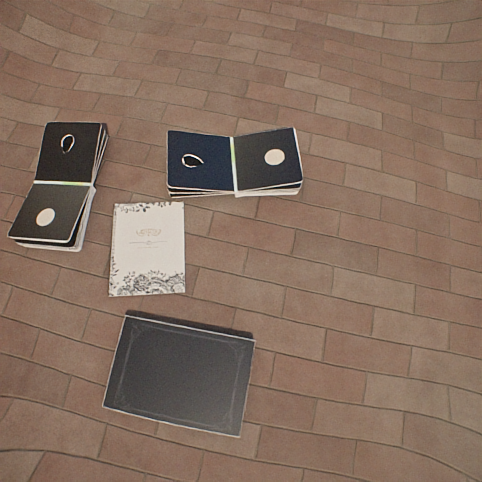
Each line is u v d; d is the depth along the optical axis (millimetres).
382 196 737
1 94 780
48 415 547
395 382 600
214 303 634
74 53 844
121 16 904
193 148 693
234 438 556
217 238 680
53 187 667
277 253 676
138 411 544
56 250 652
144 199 701
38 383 564
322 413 577
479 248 708
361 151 776
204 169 683
